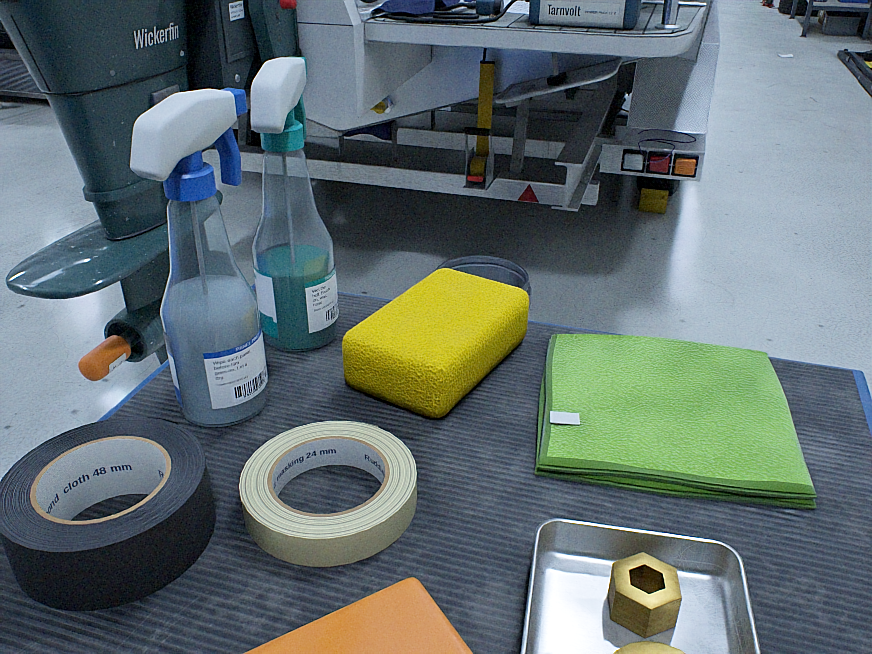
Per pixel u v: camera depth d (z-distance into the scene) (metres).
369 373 0.617
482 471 0.556
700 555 0.463
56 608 0.450
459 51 2.397
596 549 0.477
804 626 0.440
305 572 0.474
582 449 0.557
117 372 2.295
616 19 1.749
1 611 0.448
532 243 3.128
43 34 1.322
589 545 0.476
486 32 1.810
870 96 5.320
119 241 1.620
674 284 2.810
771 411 0.597
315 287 0.669
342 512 0.485
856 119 4.797
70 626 0.439
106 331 1.722
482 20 1.834
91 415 2.110
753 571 0.475
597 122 2.822
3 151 4.182
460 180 2.552
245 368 0.584
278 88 0.584
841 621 0.443
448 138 3.286
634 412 0.599
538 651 0.422
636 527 0.508
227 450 0.576
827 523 0.511
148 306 1.741
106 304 2.666
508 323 0.660
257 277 0.672
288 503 0.527
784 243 3.134
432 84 2.472
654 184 3.419
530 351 0.699
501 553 0.488
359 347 0.613
